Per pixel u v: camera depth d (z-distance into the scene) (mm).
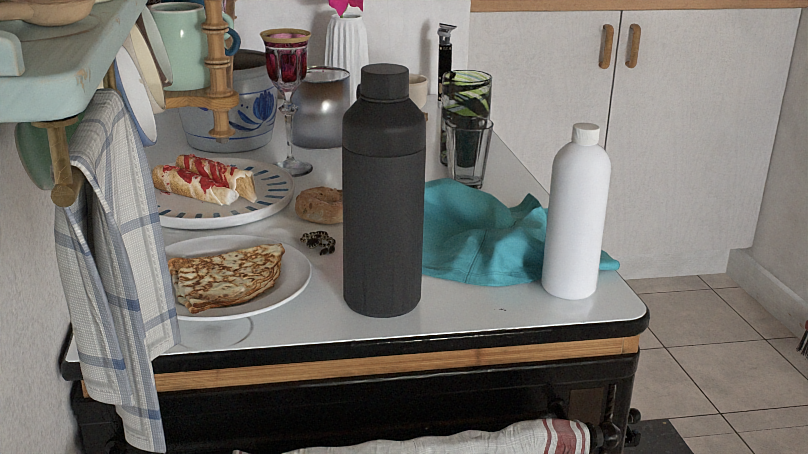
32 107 324
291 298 931
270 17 1661
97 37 387
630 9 2227
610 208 2483
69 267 392
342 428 959
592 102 2337
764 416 2073
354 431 960
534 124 2334
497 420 987
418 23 1714
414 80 1680
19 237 742
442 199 1161
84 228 423
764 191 2558
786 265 2470
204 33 922
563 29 2238
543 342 928
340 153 1424
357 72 1582
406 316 936
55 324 857
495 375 957
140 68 708
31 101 323
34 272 786
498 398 979
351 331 905
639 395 2143
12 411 697
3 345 683
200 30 917
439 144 1476
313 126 1419
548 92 2303
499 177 1334
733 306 2571
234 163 1336
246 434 940
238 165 1331
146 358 405
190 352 863
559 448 883
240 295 944
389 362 934
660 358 2301
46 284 828
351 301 936
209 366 868
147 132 692
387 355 901
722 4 2264
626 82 2330
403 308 930
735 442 1980
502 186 1299
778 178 2486
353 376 934
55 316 859
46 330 821
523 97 2297
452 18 1722
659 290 2655
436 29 1725
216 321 919
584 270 955
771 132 2478
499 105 2294
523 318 937
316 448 850
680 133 2422
